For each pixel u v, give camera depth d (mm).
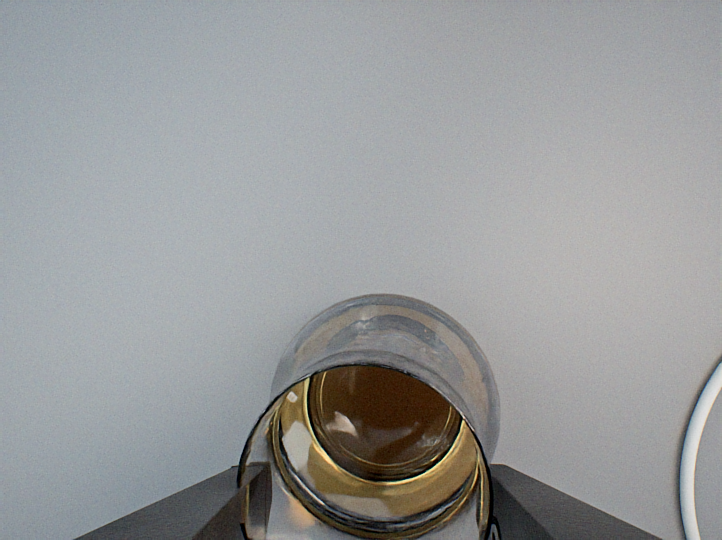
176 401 185
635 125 178
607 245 176
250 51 194
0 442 190
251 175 189
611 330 173
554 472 171
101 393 188
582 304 175
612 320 173
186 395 185
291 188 188
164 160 193
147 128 195
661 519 167
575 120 180
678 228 174
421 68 187
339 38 191
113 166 195
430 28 188
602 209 177
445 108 185
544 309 176
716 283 171
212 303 187
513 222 179
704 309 171
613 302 174
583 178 178
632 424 170
